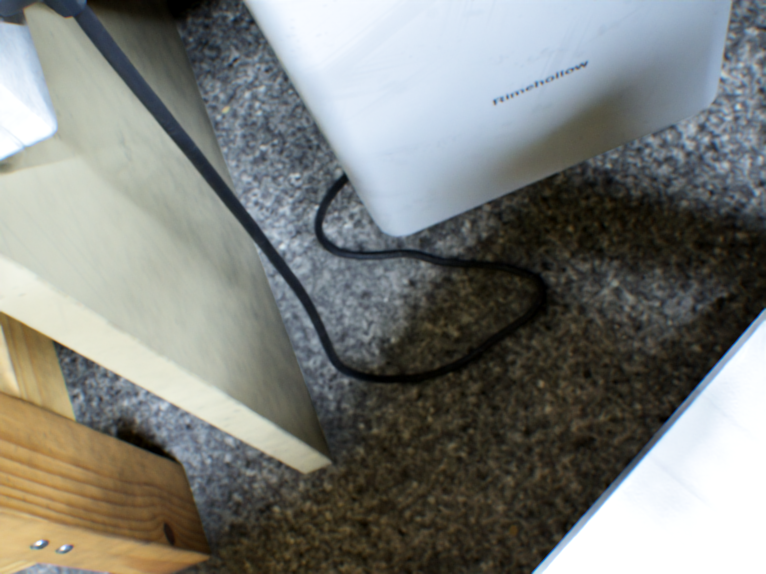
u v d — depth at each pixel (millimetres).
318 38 518
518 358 816
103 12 690
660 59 654
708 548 232
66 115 524
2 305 417
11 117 328
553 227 834
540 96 645
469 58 580
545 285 825
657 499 237
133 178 598
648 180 828
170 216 644
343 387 838
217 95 919
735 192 812
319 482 824
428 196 718
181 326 570
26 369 647
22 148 346
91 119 564
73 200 483
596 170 838
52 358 691
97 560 709
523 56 597
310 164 887
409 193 705
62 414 671
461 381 820
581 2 567
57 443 641
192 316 600
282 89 908
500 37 572
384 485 814
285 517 823
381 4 511
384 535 805
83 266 461
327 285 859
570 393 802
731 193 813
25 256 403
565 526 781
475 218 848
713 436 237
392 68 564
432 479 808
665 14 607
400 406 825
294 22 501
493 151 691
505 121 659
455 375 822
